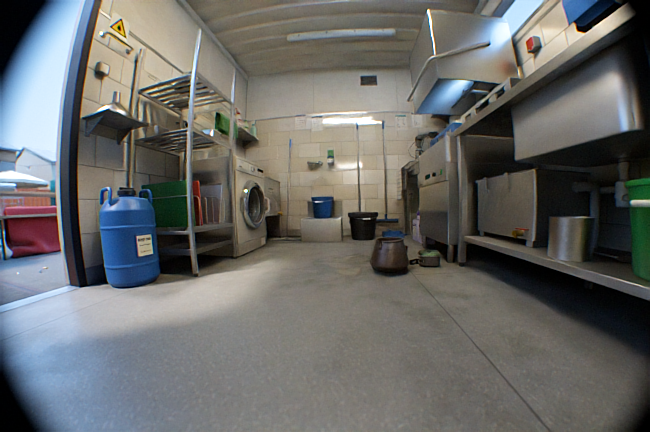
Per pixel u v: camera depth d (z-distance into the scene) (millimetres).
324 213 2660
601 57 367
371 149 2893
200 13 1627
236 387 410
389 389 409
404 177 2620
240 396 385
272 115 2945
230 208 1666
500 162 1314
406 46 2338
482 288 921
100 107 956
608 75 362
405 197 2833
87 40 779
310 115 2910
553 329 519
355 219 2554
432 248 1941
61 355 384
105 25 857
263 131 2971
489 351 488
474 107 1092
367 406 368
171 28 1387
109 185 1077
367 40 2278
